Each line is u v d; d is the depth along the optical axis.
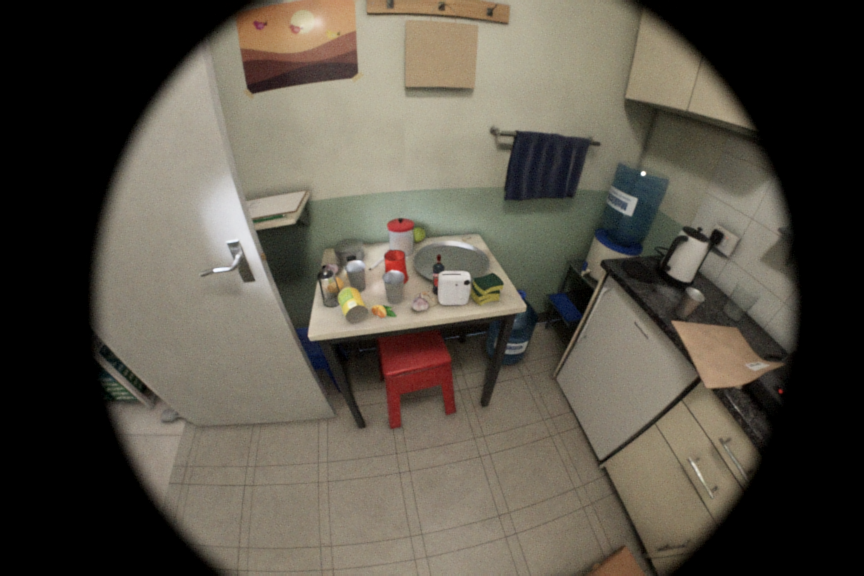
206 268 0.697
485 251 1.251
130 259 0.590
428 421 1.409
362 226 1.223
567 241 1.546
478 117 1.014
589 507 1.046
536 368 1.683
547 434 1.351
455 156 1.108
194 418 1.166
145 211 0.530
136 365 0.844
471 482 1.169
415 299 0.930
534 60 0.885
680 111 0.797
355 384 1.558
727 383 0.585
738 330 0.750
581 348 1.310
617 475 1.033
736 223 0.833
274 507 0.994
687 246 0.861
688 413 0.705
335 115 0.892
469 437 1.345
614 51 0.877
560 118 1.067
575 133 1.125
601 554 0.876
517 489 1.139
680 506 0.688
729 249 0.863
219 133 0.492
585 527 0.978
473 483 1.165
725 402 0.565
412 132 1.005
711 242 0.943
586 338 1.264
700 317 0.808
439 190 1.196
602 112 1.069
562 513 1.038
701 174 0.948
